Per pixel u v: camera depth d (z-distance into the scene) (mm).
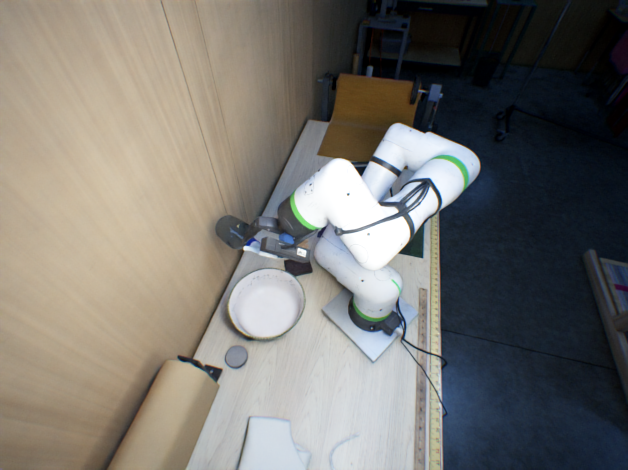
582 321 2034
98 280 582
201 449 850
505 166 3063
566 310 2083
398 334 1000
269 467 772
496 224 2572
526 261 2336
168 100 675
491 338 1957
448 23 4421
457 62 4258
